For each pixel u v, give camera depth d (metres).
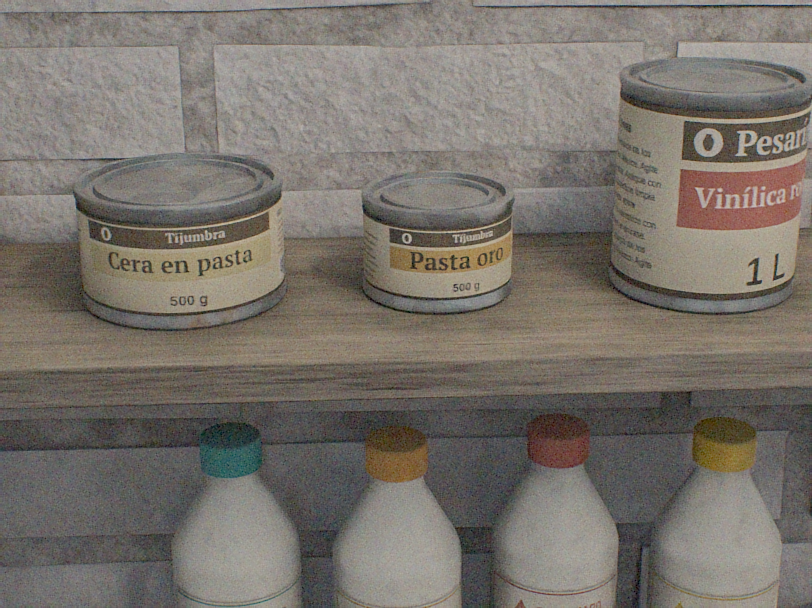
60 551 0.984
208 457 0.842
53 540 0.981
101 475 0.960
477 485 0.981
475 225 0.757
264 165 0.805
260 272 0.763
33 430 0.950
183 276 0.738
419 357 0.714
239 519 0.848
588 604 0.867
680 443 0.978
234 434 0.855
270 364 0.709
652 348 0.724
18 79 0.859
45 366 0.704
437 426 0.967
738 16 0.874
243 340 0.736
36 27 0.849
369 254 0.784
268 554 0.852
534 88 0.880
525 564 0.860
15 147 0.874
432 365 0.714
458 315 0.770
